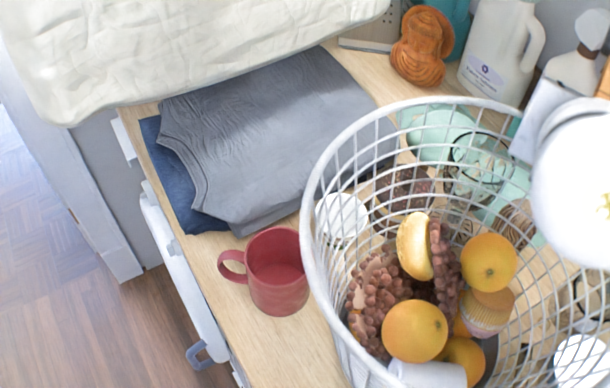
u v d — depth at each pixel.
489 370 0.551
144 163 0.774
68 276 1.638
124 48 0.474
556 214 0.206
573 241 0.204
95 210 1.309
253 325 0.618
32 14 0.386
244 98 0.776
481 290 0.497
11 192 1.853
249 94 0.779
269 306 0.596
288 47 0.583
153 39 0.477
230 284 0.651
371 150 0.682
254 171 0.693
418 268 0.493
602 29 0.590
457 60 0.927
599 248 0.198
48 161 1.097
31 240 1.722
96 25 0.440
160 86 0.533
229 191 0.675
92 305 1.576
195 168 0.712
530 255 0.672
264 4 0.512
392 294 0.521
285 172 0.654
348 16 0.594
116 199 1.316
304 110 0.734
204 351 1.491
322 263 0.432
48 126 1.026
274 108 0.758
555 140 0.209
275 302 0.581
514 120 0.764
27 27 0.392
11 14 0.377
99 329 1.527
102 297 1.594
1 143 2.012
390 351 0.462
